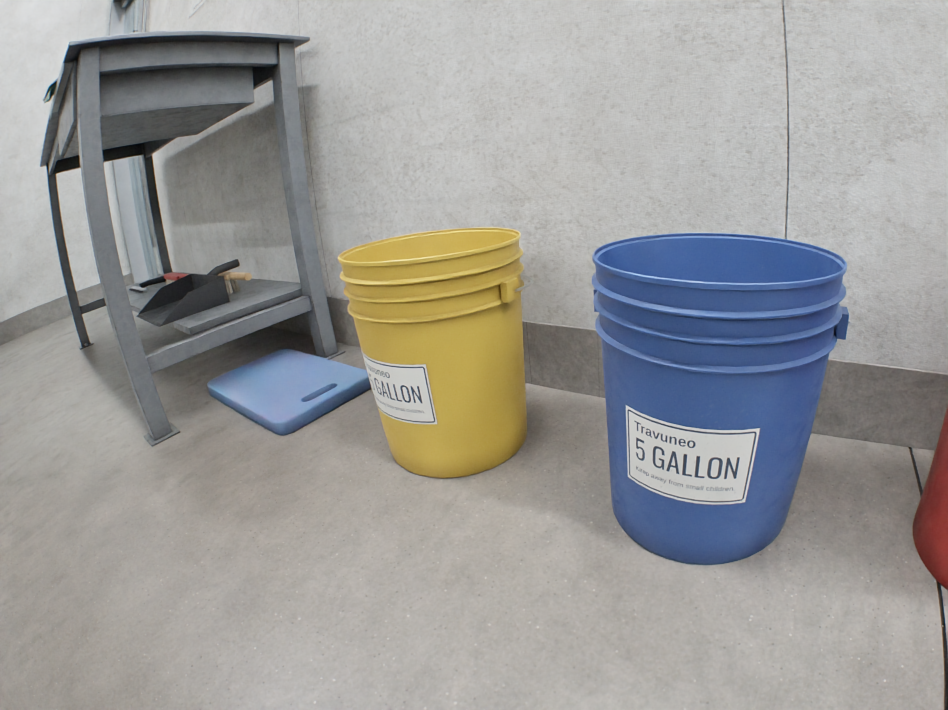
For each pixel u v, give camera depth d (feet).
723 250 2.153
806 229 2.223
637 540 1.884
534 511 2.146
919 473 2.023
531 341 3.319
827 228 2.167
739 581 1.629
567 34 2.467
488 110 2.887
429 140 3.192
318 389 3.266
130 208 8.460
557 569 1.792
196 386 3.647
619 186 2.651
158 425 2.736
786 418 1.475
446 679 1.311
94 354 4.699
